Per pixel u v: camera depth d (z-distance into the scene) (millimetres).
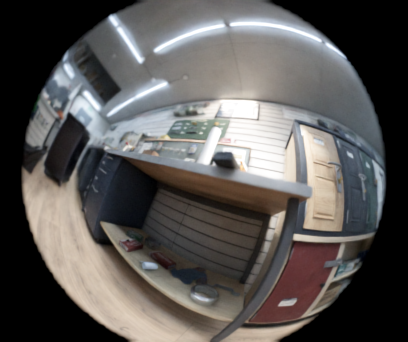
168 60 1164
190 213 995
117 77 1496
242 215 784
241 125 1284
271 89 1152
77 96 1751
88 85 1701
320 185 407
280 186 315
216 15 341
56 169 580
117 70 1297
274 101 1302
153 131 1867
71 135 750
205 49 916
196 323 213
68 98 1175
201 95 1738
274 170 923
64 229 304
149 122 2104
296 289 206
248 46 704
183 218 992
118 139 2459
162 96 1971
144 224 1080
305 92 866
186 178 591
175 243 908
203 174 440
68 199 681
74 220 522
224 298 336
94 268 284
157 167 615
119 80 1592
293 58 547
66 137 679
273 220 747
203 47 889
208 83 1469
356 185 246
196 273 550
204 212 962
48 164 432
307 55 364
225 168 407
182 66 1256
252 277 578
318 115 973
